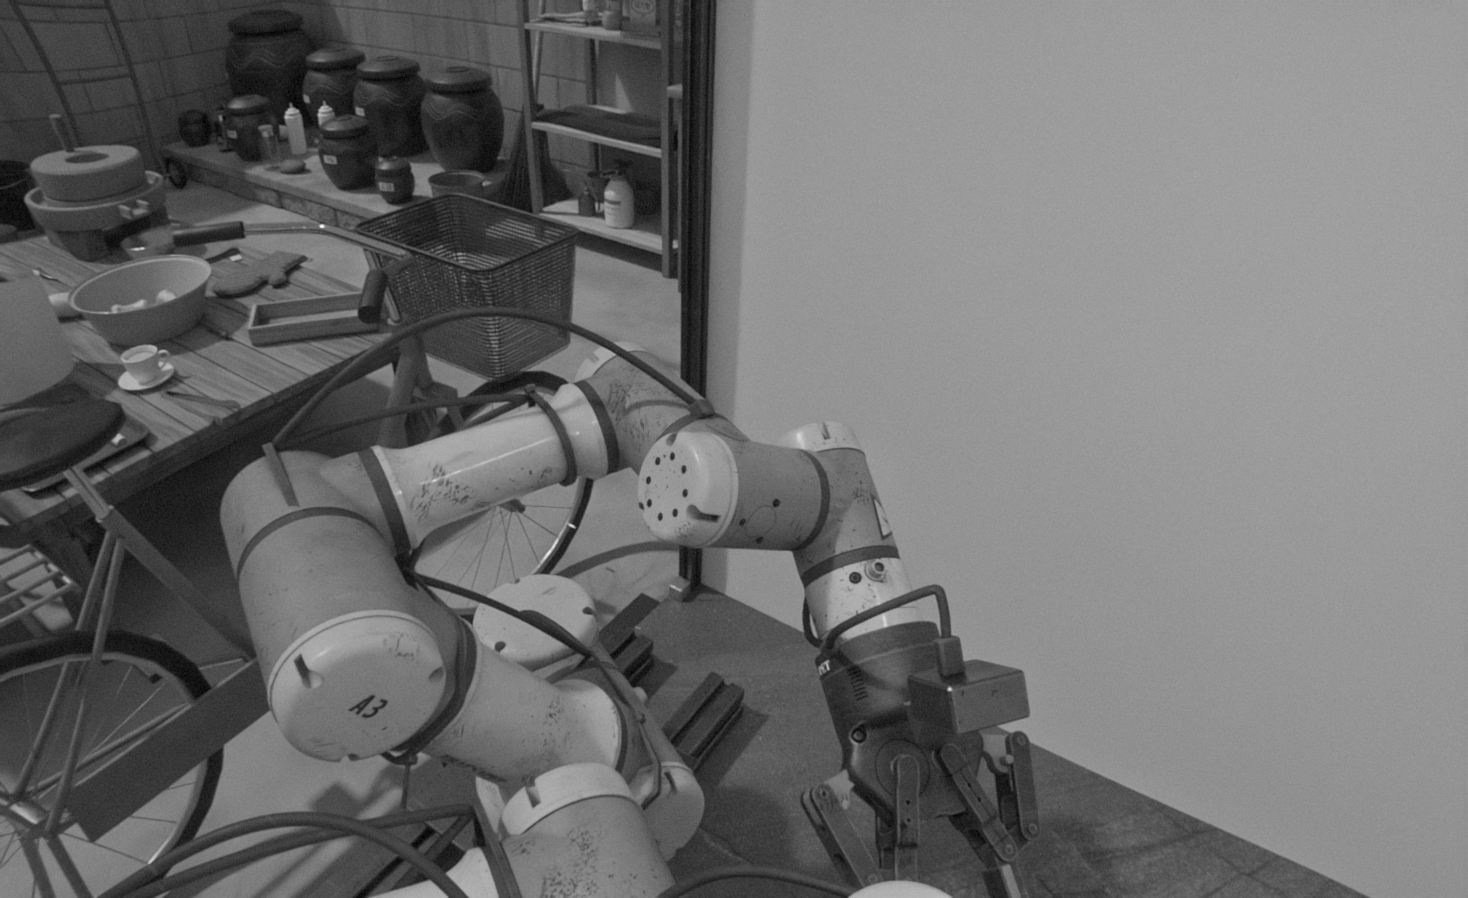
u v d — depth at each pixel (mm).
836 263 748
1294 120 521
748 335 836
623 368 558
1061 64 583
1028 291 669
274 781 1691
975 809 473
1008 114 618
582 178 3947
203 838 291
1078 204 620
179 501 2388
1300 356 583
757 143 737
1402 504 586
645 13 3581
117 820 1304
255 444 2630
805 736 874
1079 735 841
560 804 369
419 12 4441
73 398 1963
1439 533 580
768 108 716
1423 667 627
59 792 1214
